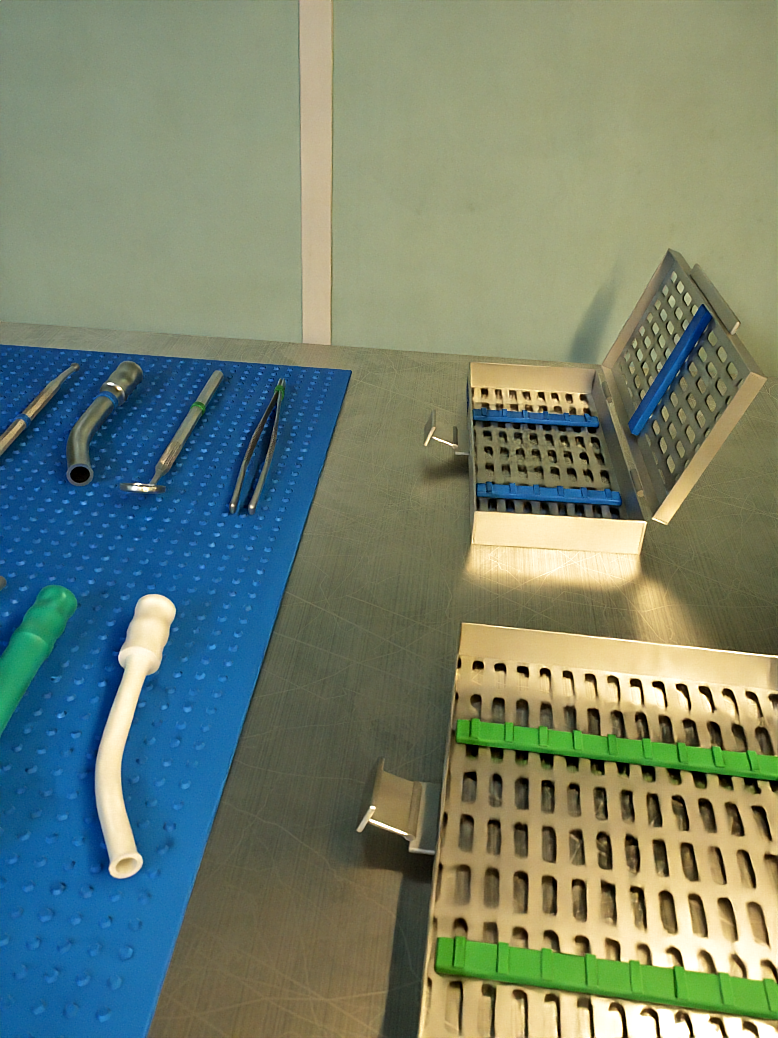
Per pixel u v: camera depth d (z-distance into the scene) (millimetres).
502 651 383
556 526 452
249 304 718
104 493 479
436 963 269
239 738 346
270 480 499
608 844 313
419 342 722
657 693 375
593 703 366
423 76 623
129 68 636
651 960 277
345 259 693
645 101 619
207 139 656
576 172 646
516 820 317
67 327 674
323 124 642
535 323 706
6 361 614
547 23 600
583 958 272
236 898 290
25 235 705
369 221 676
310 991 266
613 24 597
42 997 259
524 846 311
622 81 614
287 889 293
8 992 259
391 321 715
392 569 440
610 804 324
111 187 680
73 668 370
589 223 664
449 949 272
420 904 291
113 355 626
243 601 410
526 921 285
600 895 296
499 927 283
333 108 638
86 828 306
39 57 638
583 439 557
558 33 603
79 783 322
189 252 700
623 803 327
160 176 673
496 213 666
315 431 548
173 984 266
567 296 693
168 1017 258
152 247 701
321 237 683
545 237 671
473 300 701
